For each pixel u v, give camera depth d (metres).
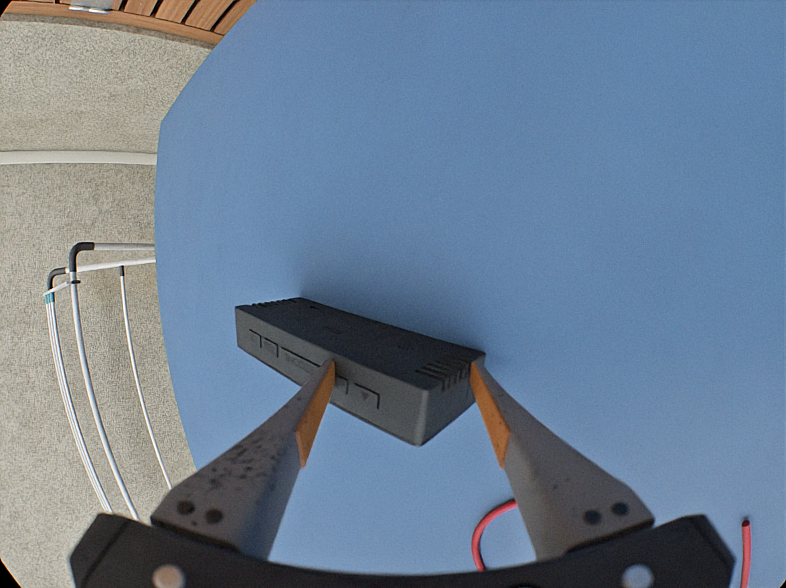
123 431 0.885
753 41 0.068
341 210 0.238
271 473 0.077
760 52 0.068
